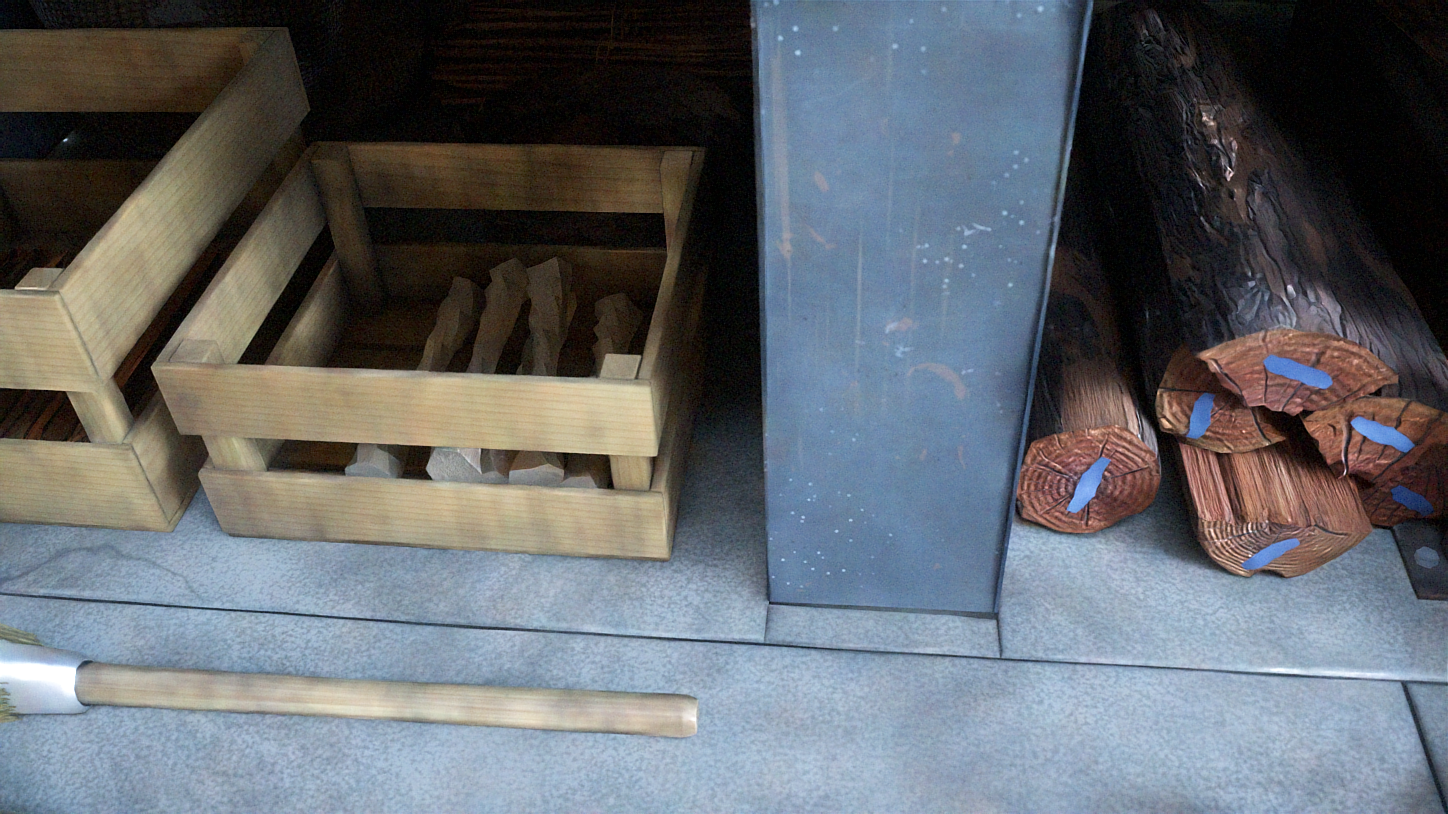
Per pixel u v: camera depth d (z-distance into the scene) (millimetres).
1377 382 695
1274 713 694
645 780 679
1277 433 756
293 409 739
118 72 1005
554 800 672
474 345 887
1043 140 547
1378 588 757
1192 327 709
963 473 684
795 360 645
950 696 712
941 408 655
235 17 1080
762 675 729
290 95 979
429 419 732
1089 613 753
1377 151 1040
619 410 711
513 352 963
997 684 717
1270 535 737
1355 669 714
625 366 711
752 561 797
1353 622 739
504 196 937
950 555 728
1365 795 652
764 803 666
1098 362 782
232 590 796
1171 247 768
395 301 1014
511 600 780
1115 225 890
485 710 692
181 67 996
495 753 696
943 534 717
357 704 698
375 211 1137
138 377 928
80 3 1074
